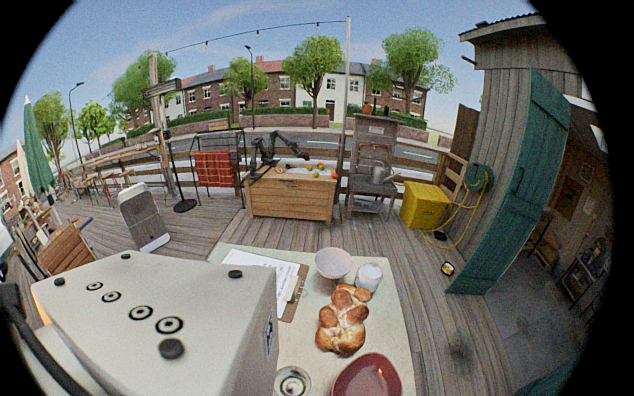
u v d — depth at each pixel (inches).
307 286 22.12
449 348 35.49
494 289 48.87
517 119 29.60
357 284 21.59
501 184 44.24
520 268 53.90
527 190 25.20
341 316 16.49
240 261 25.07
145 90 59.68
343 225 90.76
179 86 65.06
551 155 16.22
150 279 2.15
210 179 96.16
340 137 88.68
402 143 84.20
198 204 106.88
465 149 80.77
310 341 16.07
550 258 42.68
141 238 62.45
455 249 73.28
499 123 39.79
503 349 26.64
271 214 92.25
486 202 53.66
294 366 10.96
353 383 11.79
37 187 23.91
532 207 25.52
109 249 65.66
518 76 20.90
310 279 23.06
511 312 36.72
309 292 21.35
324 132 87.63
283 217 95.92
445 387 25.67
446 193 86.82
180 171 111.06
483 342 32.54
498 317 37.71
